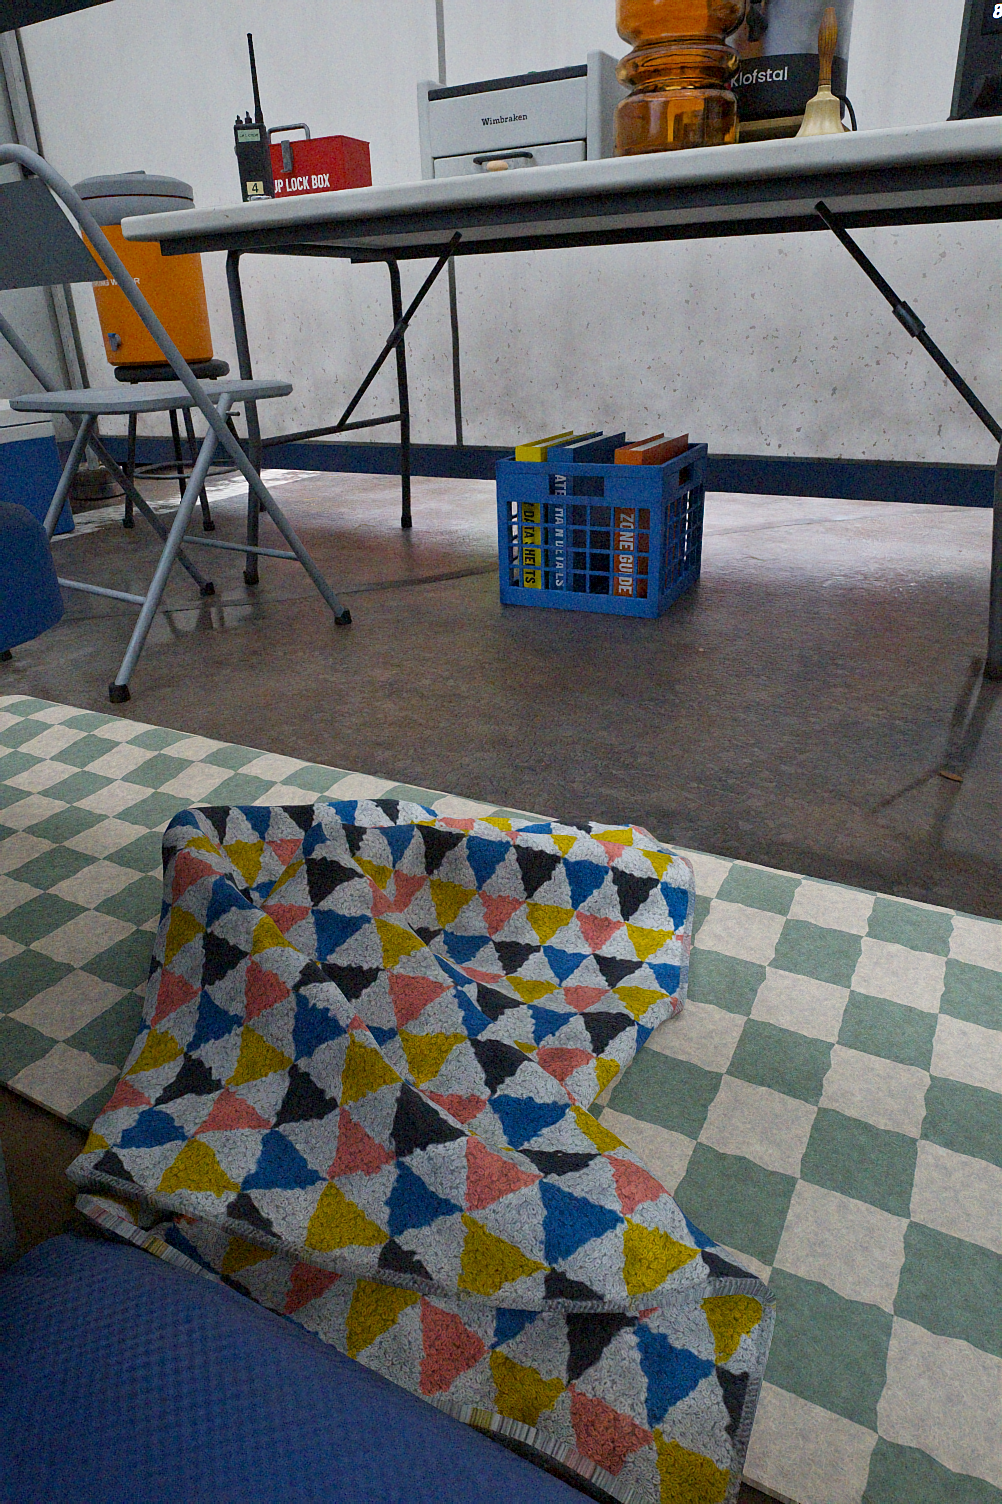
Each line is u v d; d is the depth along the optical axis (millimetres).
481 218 1508
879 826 1023
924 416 1986
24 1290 231
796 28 1366
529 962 415
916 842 990
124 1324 213
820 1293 274
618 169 1333
